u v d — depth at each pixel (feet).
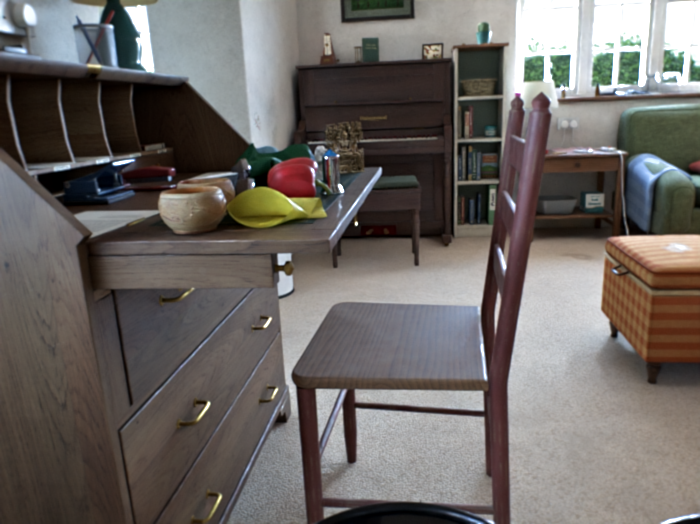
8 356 2.485
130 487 2.693
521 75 13.842
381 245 12.744
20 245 2.337
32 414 2.552
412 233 11.798
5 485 2.677
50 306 2.396
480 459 4.909
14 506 2.705
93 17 5.062
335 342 3.828
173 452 3.151
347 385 3.311
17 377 2.509
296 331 7.958
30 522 2.720
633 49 13.442
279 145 11.500
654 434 5.160
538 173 2.886
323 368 3.449
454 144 12.652
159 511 3.005
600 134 13.136
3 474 2.661
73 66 3.374
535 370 6.496
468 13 12.777
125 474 2.670
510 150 3.894
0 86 3.194
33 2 4.281
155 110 5.050
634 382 6.121
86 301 2.375
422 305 4.469
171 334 3.145
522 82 13.881
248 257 2.319
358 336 3.913
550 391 6.010
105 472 2.591
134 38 4.540
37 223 2.302
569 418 5.483
